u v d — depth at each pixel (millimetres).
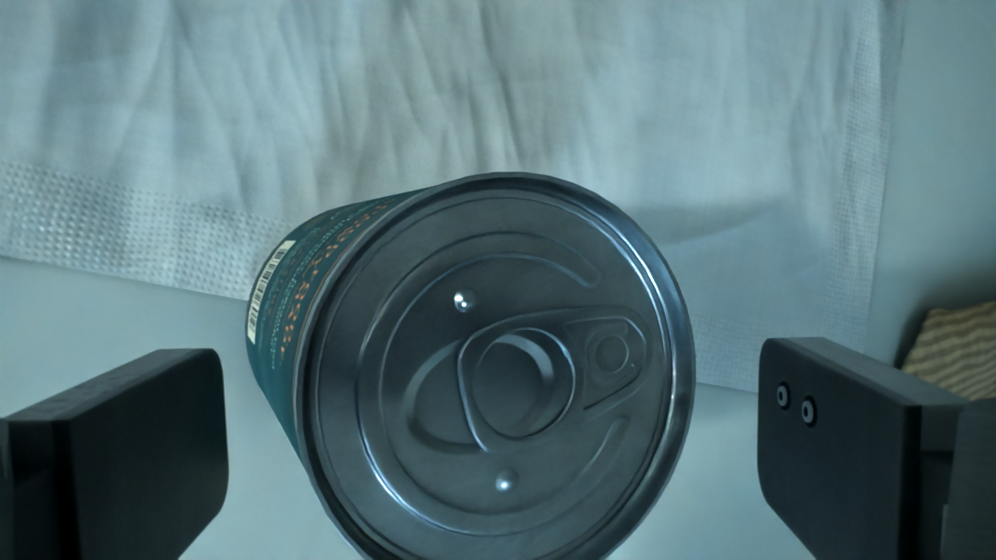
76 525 67
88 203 189
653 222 252
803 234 277
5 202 182
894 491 68
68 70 188
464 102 228
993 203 320
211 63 201
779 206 273
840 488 79
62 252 186
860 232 288
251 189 204
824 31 283
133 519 78
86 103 189
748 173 268
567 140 241
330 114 212
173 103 197
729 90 265
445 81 226
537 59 237
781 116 274
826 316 280
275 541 206
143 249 194
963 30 316
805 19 280
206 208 200
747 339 266
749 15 270
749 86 269
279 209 207
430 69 224
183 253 197
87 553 69
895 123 299
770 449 99
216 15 201
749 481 267
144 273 193
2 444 56
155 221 195
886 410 69
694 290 258
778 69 274
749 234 267
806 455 88
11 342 183
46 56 186
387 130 219
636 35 251
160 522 84
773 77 273
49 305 187
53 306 187
